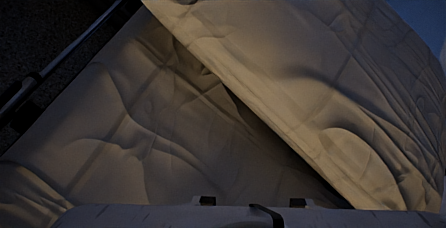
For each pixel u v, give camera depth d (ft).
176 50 2.293
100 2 5.169
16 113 2.324
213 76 2.366
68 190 1.679
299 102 2.155
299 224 0.718
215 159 2.136
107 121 1.891
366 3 2.680
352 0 2.592
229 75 2.174
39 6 4.821
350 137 2.207
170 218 0.741
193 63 2.323
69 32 4.896
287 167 2.391
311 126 2.184
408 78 2.552
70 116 1.799
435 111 2.647
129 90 2.020
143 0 2.085
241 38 2.088
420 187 2.330
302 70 2.162
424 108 2.550
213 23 2.069
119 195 1.785
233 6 2.095
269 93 2.153
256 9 2.126
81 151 1.768
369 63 2.404
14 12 4.622
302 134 2.222
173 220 0.732
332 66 2.254
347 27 2.463
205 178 2.056
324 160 2.265
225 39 2.083
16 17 4.611
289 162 2.416
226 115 2.300
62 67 4.666
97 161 1.793
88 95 1.886
